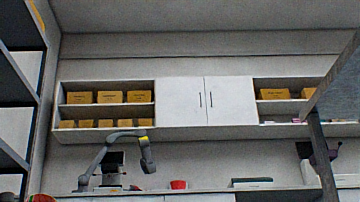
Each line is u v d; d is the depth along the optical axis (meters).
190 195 2.533
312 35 3.993
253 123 3.117
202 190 2.536
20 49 2.344
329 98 1.339
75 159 3.275
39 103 2.134
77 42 3.878
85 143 3.334
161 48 3.866
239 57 3.835
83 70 3.716
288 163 3.302
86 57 3.761
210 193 2.543
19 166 1.959
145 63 3.773
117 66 3.748
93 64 3.753
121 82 3.341
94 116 3.395
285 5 3.677
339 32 4.021
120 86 3.403
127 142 3.351
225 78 3.322
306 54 3.855
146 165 2.797
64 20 3.751
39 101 2.135
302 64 3.811
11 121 2.595
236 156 3.322
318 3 3.669
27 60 2.929
